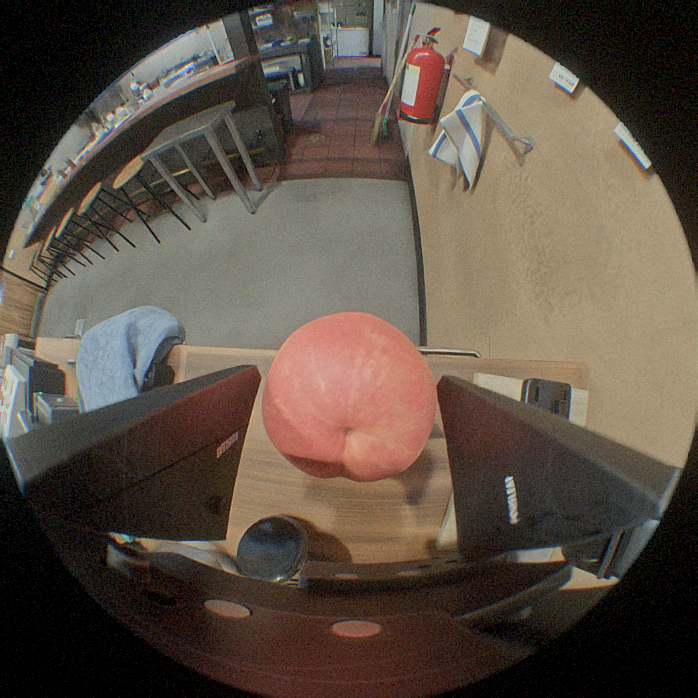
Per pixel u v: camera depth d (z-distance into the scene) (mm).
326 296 1186
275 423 84
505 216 393
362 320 96
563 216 223
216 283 1223
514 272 394
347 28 1307
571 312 244
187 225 1263
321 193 1307
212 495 54
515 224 363
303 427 80
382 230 1246
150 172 1136
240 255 1247
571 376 196
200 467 51
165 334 198
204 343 1166
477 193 497
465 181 551
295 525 163
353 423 81
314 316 1171
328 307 1177
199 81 424
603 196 127
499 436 53
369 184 1313
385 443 81
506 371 201
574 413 177
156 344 188
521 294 377
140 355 187
